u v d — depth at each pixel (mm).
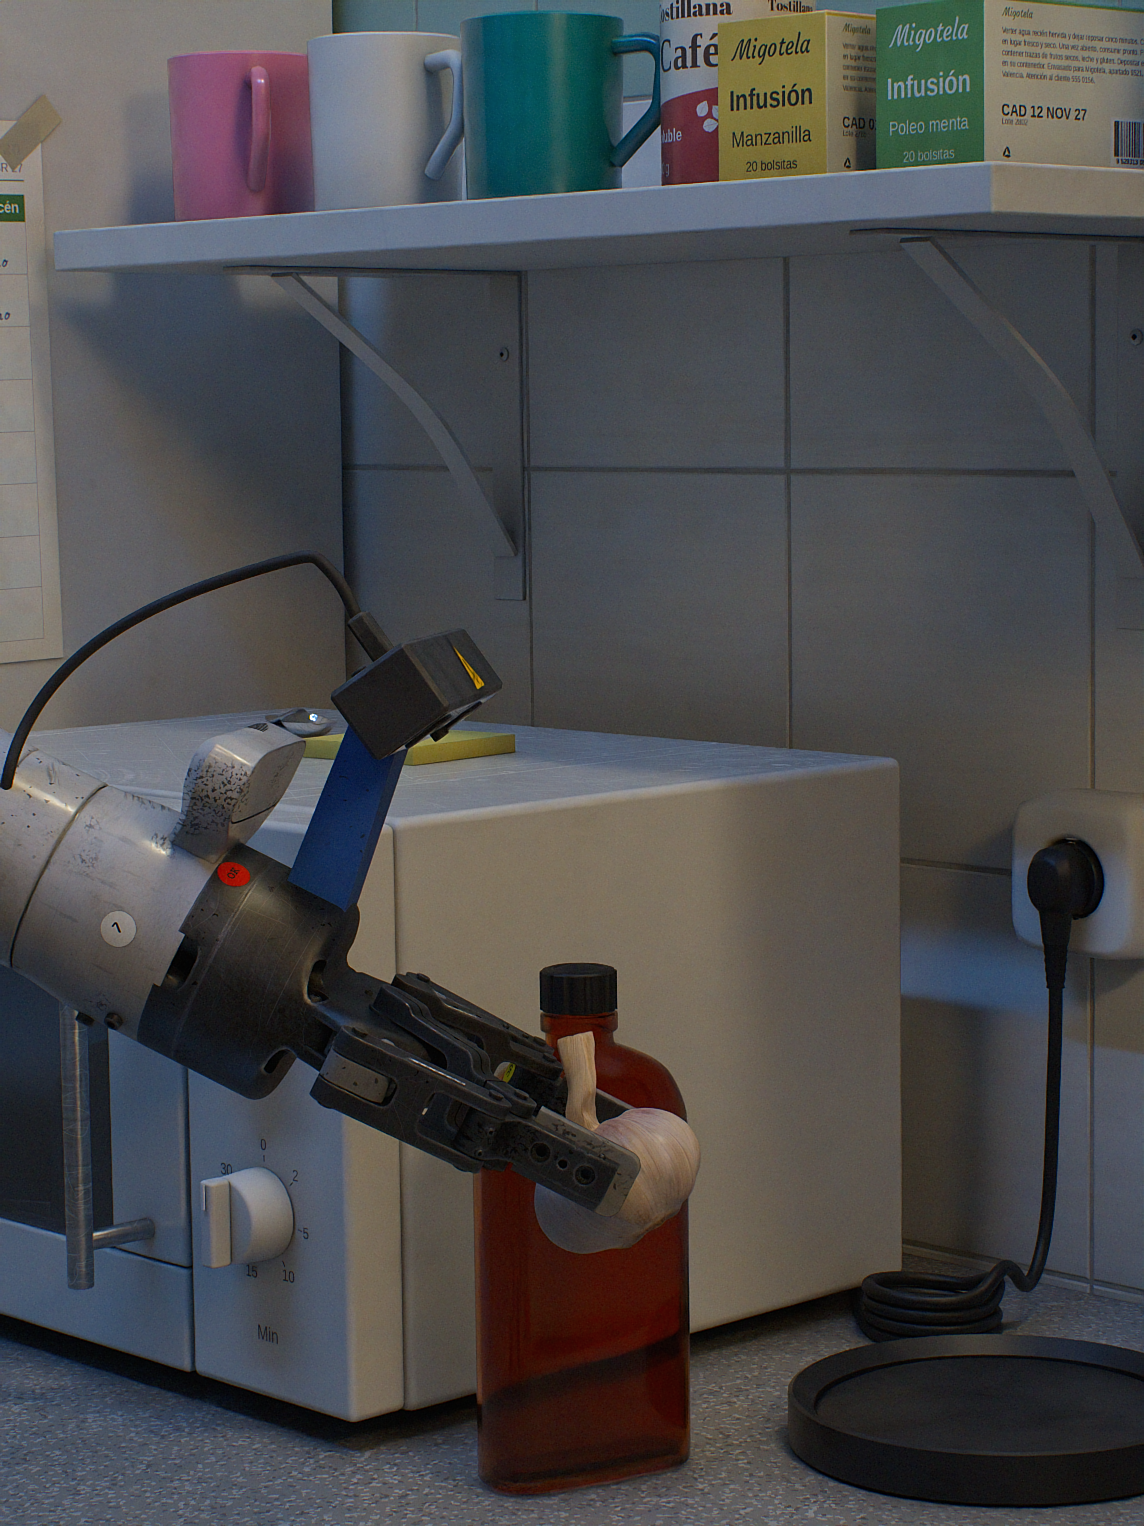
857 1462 1426
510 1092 1121
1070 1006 1746
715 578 1899
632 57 1911
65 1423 1535
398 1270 1489
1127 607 1696
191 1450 1493
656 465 1924
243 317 2039
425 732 1110
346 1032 1096
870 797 1679
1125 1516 1389
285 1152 1495
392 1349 1490
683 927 1595
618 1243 1148
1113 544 1682
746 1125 1634
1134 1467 1410
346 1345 1476
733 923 1618
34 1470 1468
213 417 2028
